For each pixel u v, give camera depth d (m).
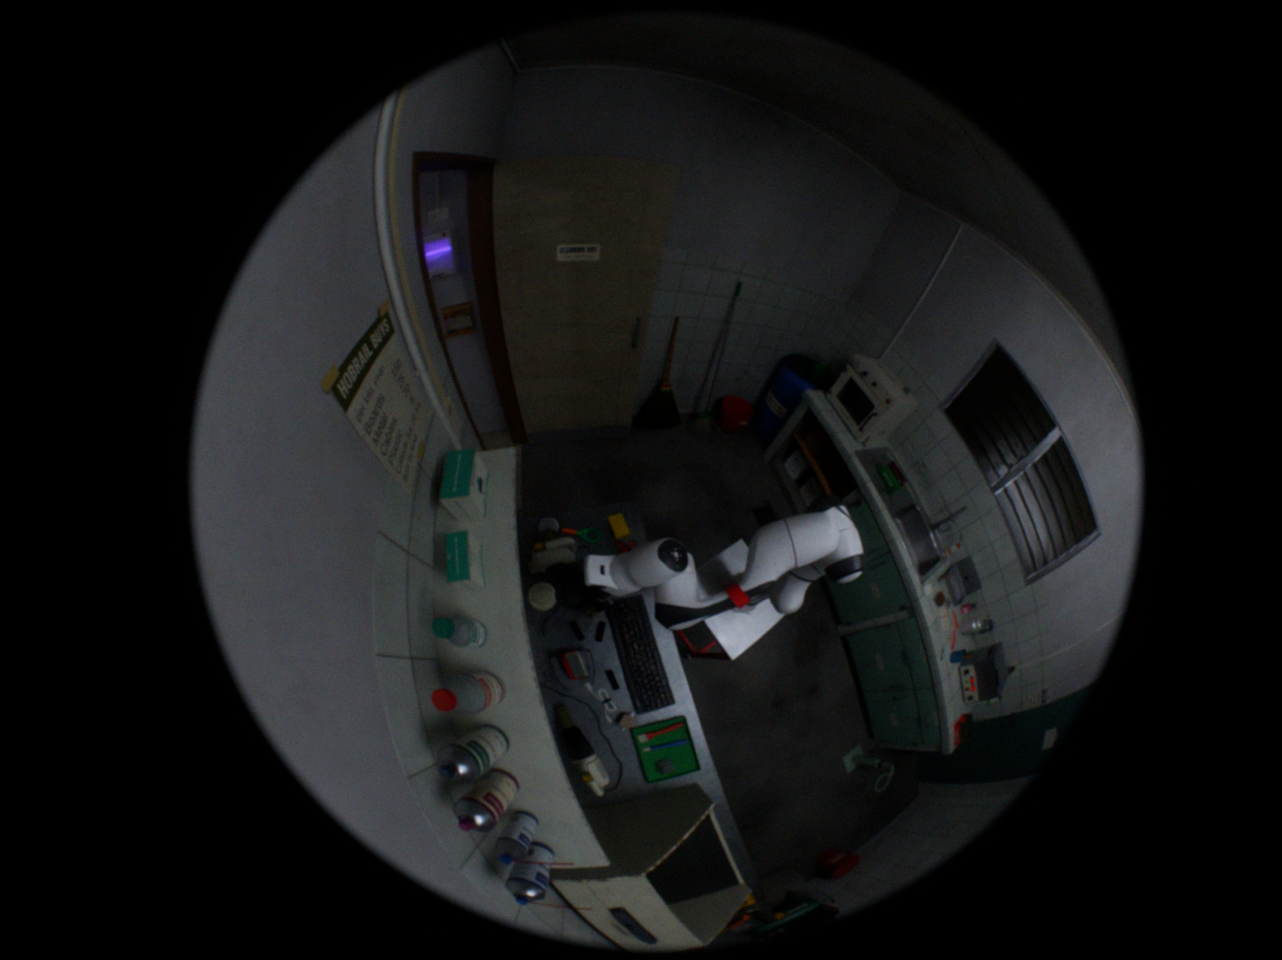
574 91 0.378
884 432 1.707
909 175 0.606
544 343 1.498
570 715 0.739
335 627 0.162
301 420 0.148
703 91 0.466
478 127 0.279
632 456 2.354
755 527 2.212
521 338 1.420
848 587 1.728
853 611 1.671
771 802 1.035
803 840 0.763
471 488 0.500
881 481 1.596
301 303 0.095
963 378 1.159
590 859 0.196
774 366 2.467
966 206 0.436
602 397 1.992
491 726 0.340
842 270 1.627
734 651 1.033
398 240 0.253
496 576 0.515
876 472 1.631
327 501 0.202
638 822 0.436
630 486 2.201
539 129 0.543
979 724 0.685
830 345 2.232
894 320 1.544
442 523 0.540
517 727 0.362
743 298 1.786
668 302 1.709
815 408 1.877
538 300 1.258
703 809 0.470
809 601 1.943
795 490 2.385
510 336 1.384
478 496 0.536
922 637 1.106
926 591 1.168
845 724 1.403
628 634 0.920
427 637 0.381
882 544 1.454
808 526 0.535
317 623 0.131
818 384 2.089
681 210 1.165
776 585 0.834
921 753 1.095
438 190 0.600
